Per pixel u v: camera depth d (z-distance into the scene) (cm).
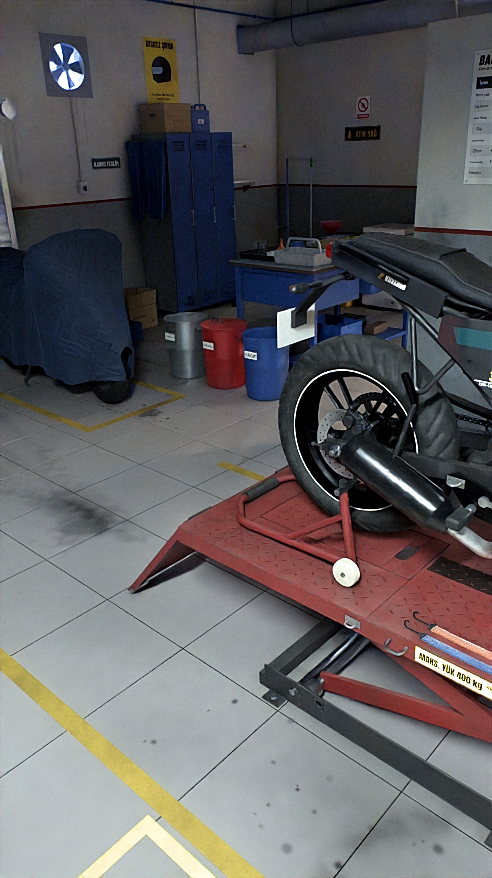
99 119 641.3
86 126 633.2
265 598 272.4
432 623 178.9
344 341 197.0
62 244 442.7
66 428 446.4
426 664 172.0
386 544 214.6
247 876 169.6
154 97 679.9
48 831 182.5
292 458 221.6
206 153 681.6
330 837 178.4
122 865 173.3
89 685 231.3
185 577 287.4
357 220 781.1
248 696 224.4
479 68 332.3
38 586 284.8
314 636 243.1
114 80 643.2
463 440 197.0
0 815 187.4
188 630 255.8
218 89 737.8
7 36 562.2
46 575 292.0
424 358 401.6
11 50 567.1
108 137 652.8
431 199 368.9
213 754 203.5
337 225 748.5
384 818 182.9
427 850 174.5
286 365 478.8
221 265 734.3
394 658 192.6
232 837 179.2
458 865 170.8
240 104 766.1
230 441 418.6
